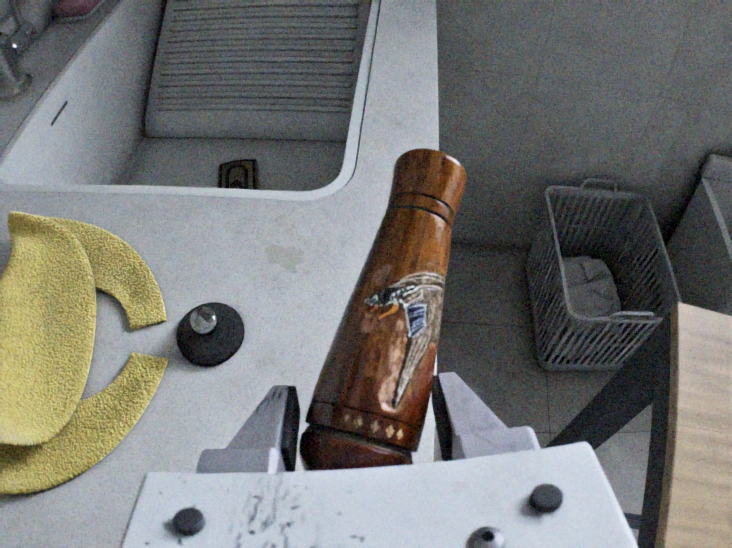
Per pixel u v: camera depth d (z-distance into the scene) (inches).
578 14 36.91
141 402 13.70
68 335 14.78
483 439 4.55
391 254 5.89
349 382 5.24
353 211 17.85
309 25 32.30
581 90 42.84
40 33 26.62
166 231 17.37
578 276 54.22
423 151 6.40
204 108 32.49
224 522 3.42
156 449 13.08
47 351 14.45
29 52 25.37
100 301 15.74
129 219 17.70
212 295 15.92
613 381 21.71
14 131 21.02
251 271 16.43
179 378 14.31
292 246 17.00
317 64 32.39
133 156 32.25
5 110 22.09
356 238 17.19
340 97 32.07
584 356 49.20
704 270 46.38
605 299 51.07
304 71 32.22
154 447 13.10
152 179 31.23
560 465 3.70
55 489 12.15
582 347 47.49
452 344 54.43
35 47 25.65
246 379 14.35
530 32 38.97
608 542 2.99
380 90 21.75
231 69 32.43
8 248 16.98
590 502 3.33
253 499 3.62
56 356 14.38
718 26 34.91
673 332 16.49
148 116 32.82
